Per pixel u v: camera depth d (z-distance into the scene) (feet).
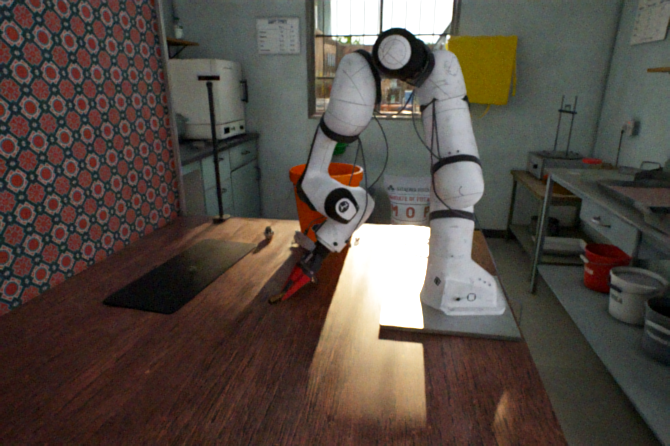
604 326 6.519
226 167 10.183
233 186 10.669
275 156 12.267
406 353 3.045
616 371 5.505
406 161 11.761
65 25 3.999
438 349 3.090
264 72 11.543
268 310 3.619
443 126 3.106
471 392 2.659
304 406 2.544
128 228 5.057
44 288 3.932
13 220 3.589
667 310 5.870
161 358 2.984
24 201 3.679
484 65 10.271
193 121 10.449
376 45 2.880
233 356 3.009
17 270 3.653
